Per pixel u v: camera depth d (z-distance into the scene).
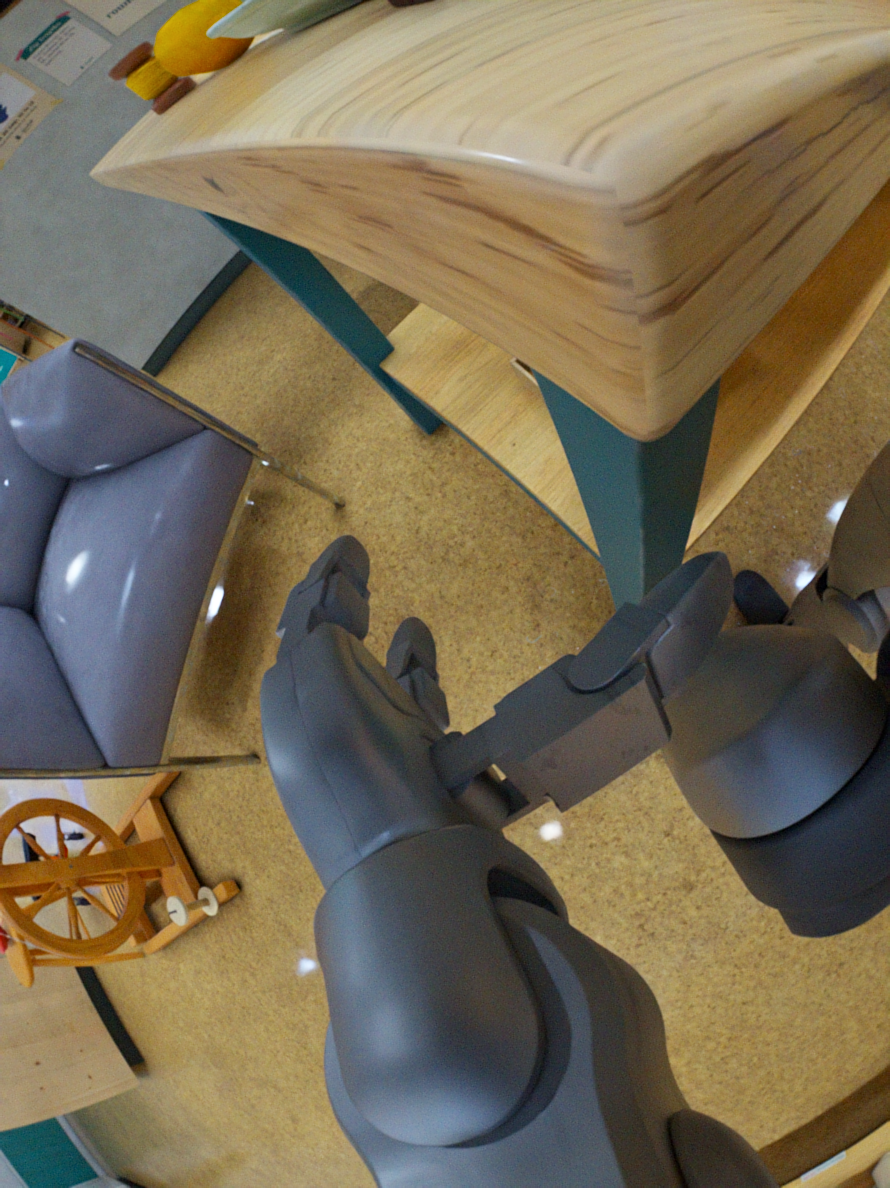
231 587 1.254
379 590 1.040
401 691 0.151
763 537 0.712
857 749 0.107
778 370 0.507
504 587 0.918
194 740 1.230
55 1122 1.574
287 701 0.124
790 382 0.498
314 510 1.166
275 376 1.353
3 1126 0.434
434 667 0.240
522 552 0.914
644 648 0.105
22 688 0.667
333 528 1.128
